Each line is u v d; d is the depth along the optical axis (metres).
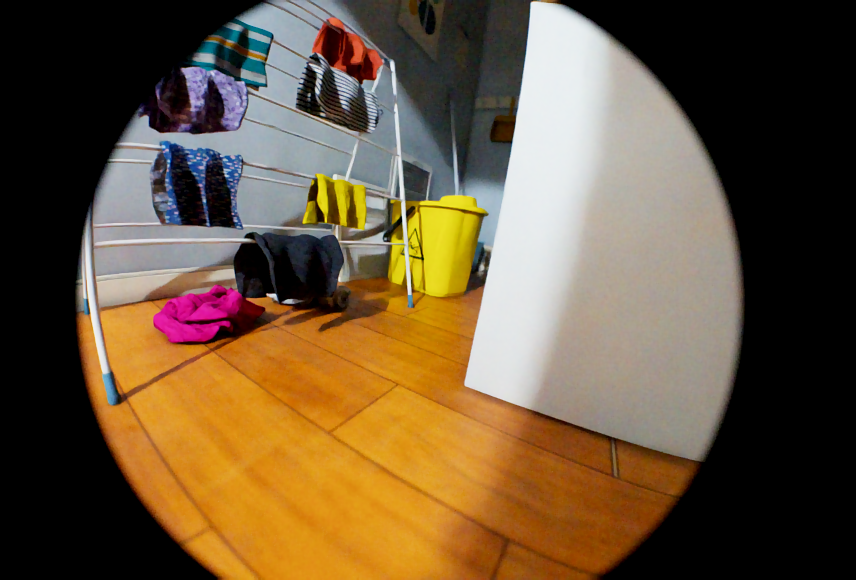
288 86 1.016
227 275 1.019
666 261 0.416
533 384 0.550
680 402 0.432
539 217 0.496
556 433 0.499
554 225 0.487
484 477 0.386
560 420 0.539
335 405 0.496
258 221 1.083
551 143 0.465
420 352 0.756
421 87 1.705
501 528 0.311
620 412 0.482
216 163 0.517
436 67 1.776
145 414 0.382
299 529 0.278
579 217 0.467
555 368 0.526
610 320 0.470
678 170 0.383
